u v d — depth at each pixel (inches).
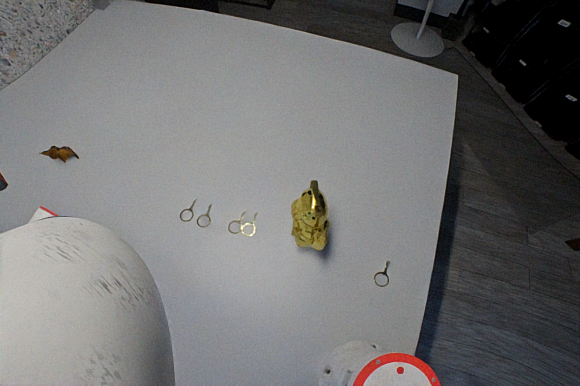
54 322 3.12
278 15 81.63
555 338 46.62
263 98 32.32
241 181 27.97
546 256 52.24
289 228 25.96
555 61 59.72
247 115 31.33
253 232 25.82
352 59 34.84
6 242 3.91
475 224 55.21
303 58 34.92
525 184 58.84
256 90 32.81
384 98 32.25
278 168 28.56
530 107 66.68
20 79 34.35
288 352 21.87
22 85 33.93
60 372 2.90
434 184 27.76
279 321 22.80
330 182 27.89
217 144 29.77
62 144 30.01
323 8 83.11
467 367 44.64
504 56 68.75
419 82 33.31
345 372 16.64
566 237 53.85
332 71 34.00
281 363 21.55
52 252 3.86
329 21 80.45
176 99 32.32
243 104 31.97
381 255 24.93
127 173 28.40
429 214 26.48
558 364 45.27
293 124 30.80
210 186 27.76
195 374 21.17
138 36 37.20
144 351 3.83
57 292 3.39
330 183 27.84
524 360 45.13
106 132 30.53
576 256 52.33
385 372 14.02
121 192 27.54
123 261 4.71
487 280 50.62
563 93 59.04
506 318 47.69
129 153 29.38
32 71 34.98
